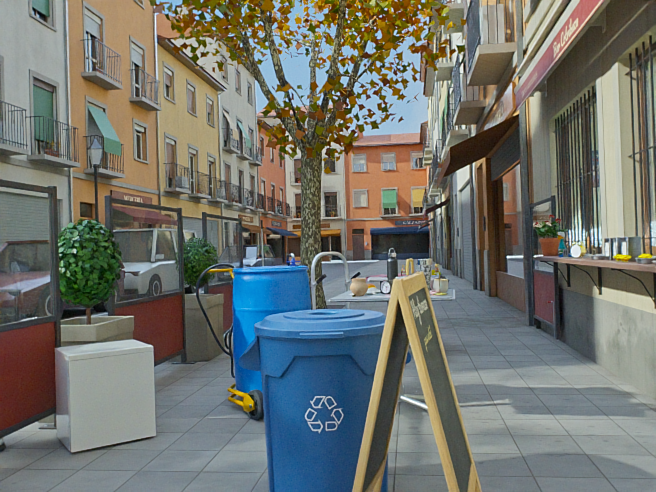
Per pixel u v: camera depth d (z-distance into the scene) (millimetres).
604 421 3458
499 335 6846
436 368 1984
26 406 3377
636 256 3684
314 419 2329
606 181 4702
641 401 3860
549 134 6534
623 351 4438
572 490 2512
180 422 3716
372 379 2400
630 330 4281
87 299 3834
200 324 5796
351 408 2344
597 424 3405
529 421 3504
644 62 3991
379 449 2083
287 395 2369
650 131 4265
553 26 5418
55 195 3693
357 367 2354
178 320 5604
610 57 4516
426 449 3077
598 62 4778
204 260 5905
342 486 2337
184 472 2862
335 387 2326
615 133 4442
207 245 6076
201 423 3679
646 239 4263
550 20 5163
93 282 3824
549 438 3188
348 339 2320
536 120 7165
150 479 2786
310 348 2309
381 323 2446
